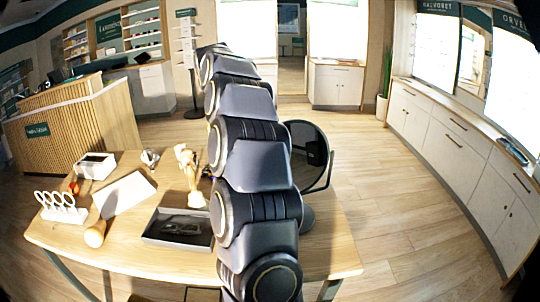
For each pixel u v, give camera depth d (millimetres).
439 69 1964
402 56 2429
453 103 1704
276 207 168
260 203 164
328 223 631
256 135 183
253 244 154
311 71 3374
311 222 623
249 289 143
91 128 1705
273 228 162
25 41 2394
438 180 1854
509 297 485
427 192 1735
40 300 731
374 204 1694
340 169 2140
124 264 494
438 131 1792
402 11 2126
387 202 1695
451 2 1412
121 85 2020
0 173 2014
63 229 560
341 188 1897
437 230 1344
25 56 2541
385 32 3123
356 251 534
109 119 1838
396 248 1292
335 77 3218
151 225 619
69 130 1691
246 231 153
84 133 1715
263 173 172
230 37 3212
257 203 163
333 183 1963
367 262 1240
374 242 1370
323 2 2953
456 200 1549
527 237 531
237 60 249
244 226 153
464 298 776
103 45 3122
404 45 2353
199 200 670
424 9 1934
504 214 869
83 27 2879
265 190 169
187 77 3560
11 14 1265
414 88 2102
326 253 540
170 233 600
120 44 3158
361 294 1051
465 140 1403
